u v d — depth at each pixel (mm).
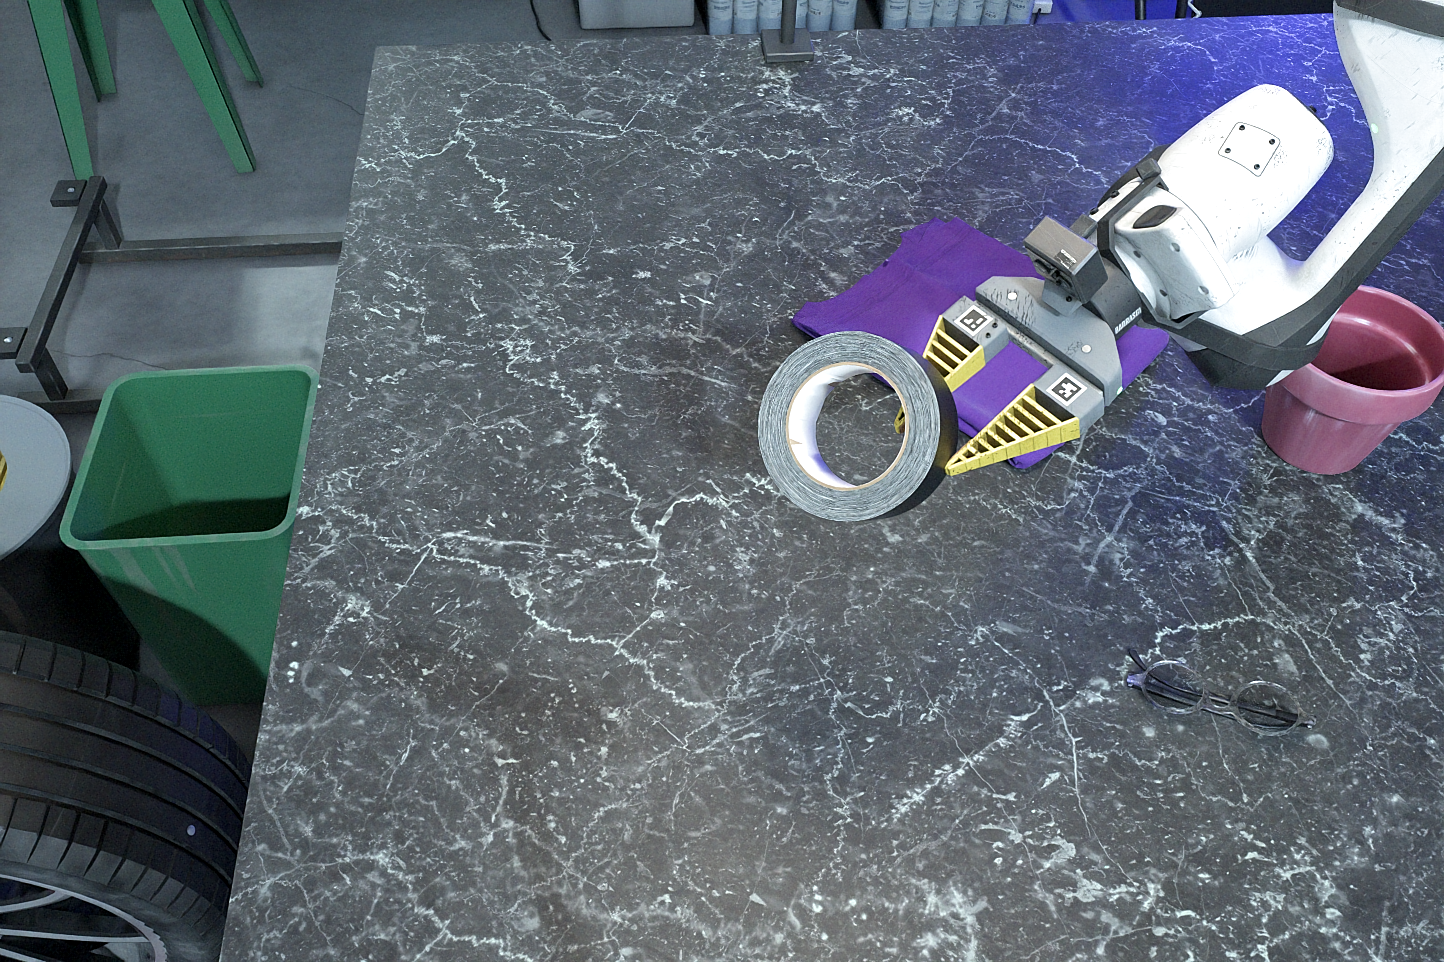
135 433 1706
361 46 2945
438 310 1262
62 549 1633
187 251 2425
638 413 1173
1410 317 1098
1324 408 1050
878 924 862
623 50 1580
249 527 1895
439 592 1038
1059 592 1045
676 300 1276
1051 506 1105
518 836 901
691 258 1319
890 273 1290
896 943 854
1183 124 1488
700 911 867
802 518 1093
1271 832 909
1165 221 769
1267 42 1609
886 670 994
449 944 850
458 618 1022
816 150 1446
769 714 967
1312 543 1081
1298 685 989
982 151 1448
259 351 2276
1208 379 942
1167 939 857
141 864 1144
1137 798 925
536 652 1001
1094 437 1159
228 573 1555
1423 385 1028
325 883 877
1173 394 1196
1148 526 1092
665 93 1519
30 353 2045
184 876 1191
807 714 968
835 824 909
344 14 3037
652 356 1223
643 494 1109
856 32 1614
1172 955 850
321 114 2763
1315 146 832
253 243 2427
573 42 1591
